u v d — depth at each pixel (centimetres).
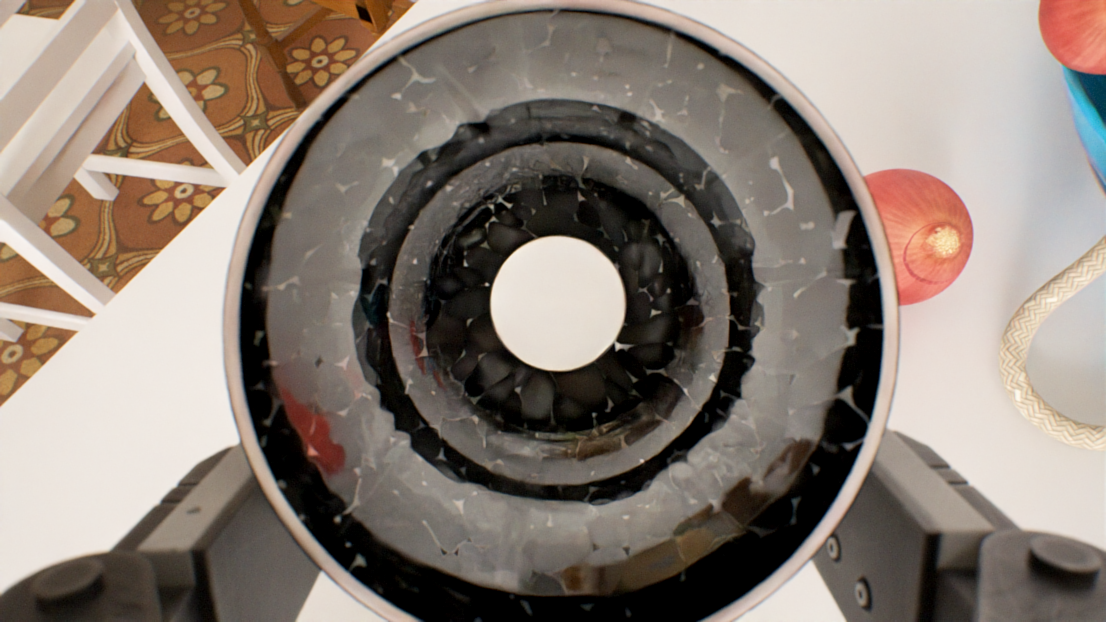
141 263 152.9
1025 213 42.6
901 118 47.3
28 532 38.7
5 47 119.1
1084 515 33.8
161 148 170.5
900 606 7.6
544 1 7.7
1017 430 36.1
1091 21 35.4
